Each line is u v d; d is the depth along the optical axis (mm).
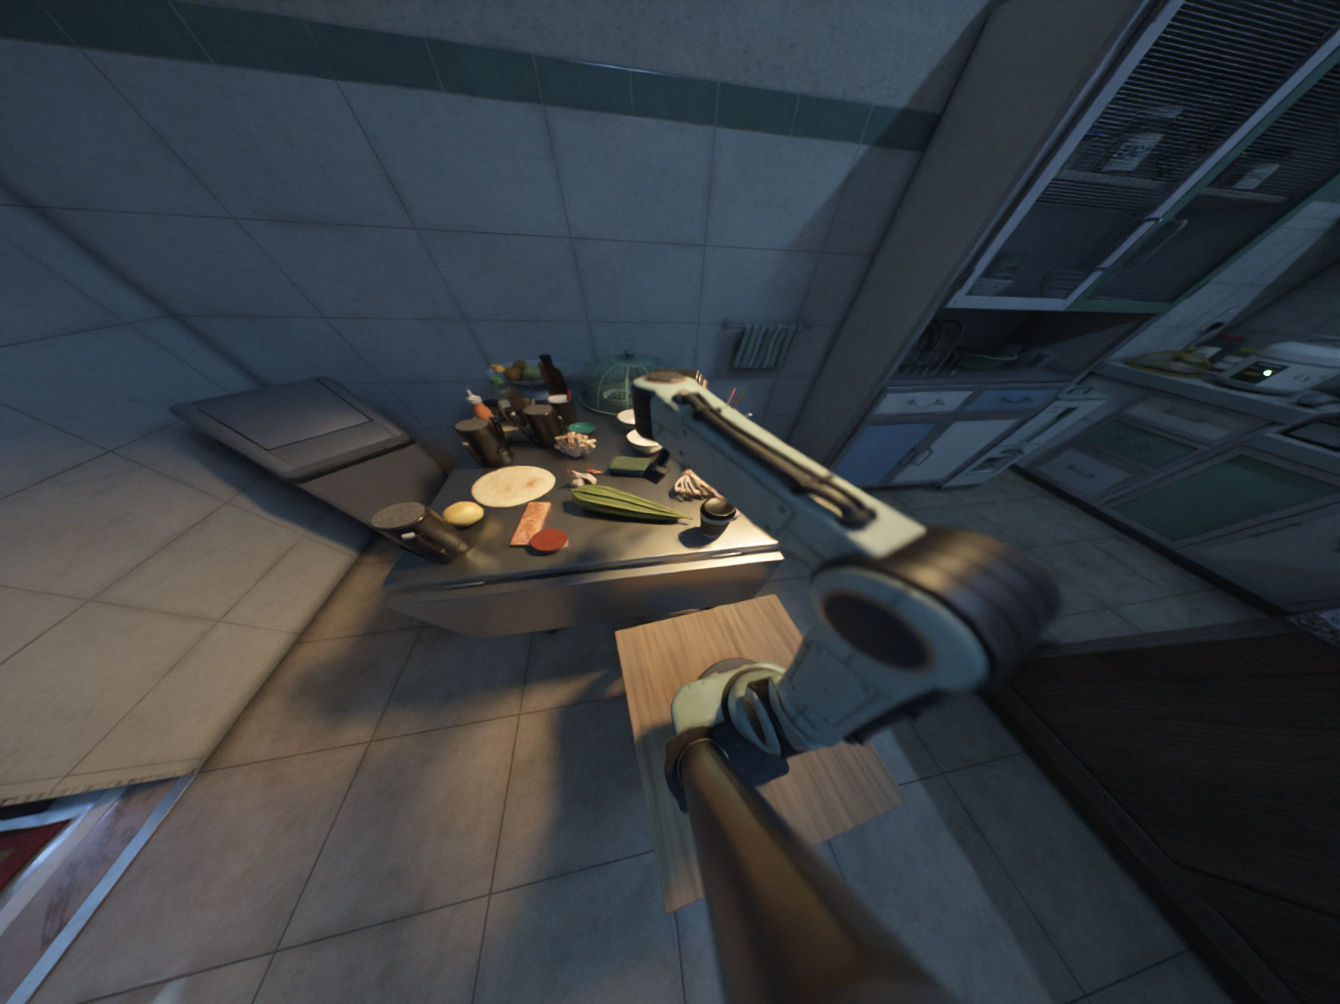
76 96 572
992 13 645
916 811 786
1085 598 1313
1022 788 829
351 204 738
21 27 514
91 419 705
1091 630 1199
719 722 372
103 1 507
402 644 1043
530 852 705
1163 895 678
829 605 122
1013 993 596
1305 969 515
